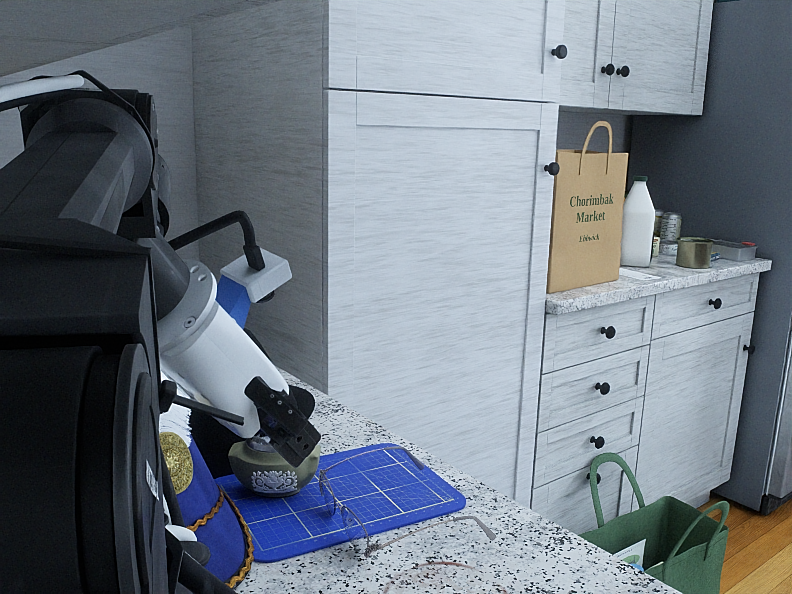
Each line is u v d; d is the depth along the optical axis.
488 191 1.516
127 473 0.119
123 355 0.136
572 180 1.722
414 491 0.772
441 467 0.836
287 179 1.374
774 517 2.482
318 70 1.241
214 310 0.441
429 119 1.373
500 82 1.467
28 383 0.125
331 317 1.324
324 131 1.252
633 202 2.095
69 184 0.225
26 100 0.291
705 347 2.230
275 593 0.600
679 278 1.979
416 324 1.465
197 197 1.736
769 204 2.309
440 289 1.487
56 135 0.307
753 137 2.323
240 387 0.461
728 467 2.494
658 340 2.034
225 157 1.582
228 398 0.457
